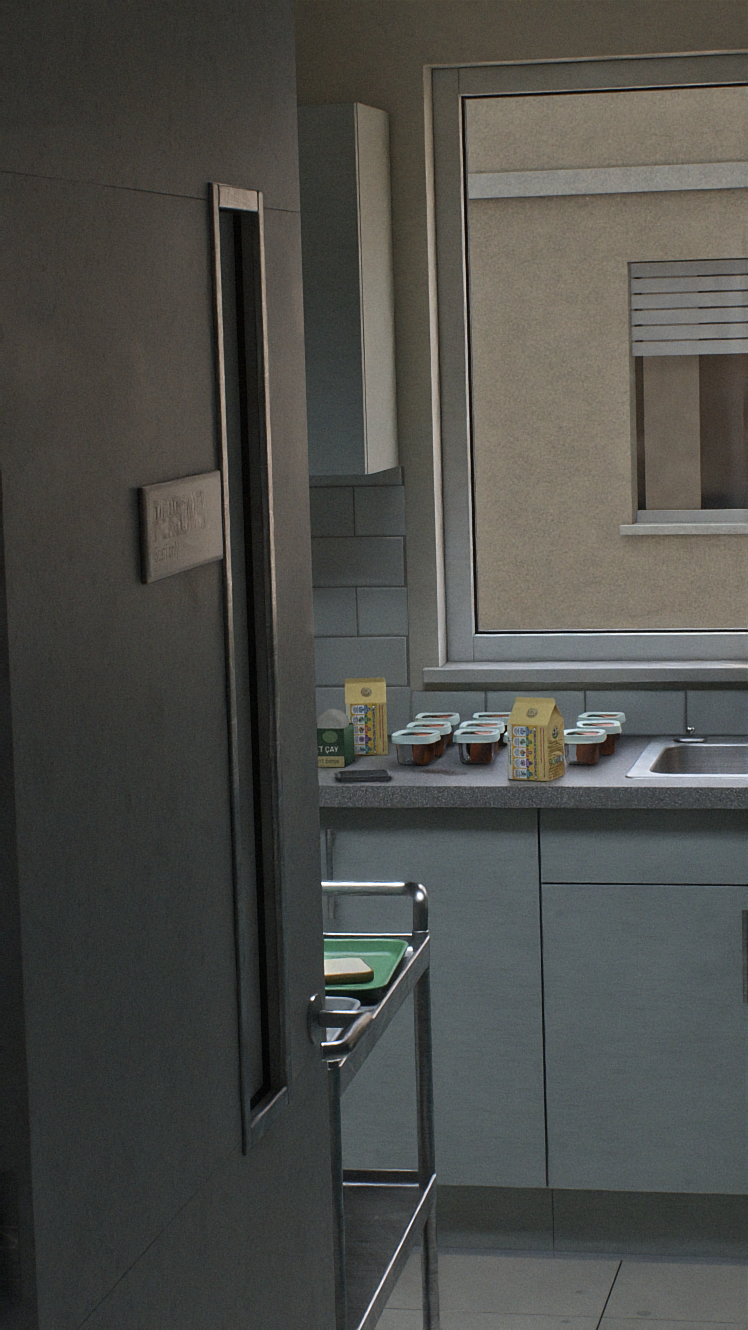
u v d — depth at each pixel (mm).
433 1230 4191
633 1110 5287
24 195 2075
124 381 2318
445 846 5299
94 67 2243
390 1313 5139
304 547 2943
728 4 5587
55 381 2143
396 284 5782
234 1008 2653
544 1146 5329
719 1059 5243
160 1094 2409
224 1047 2617
